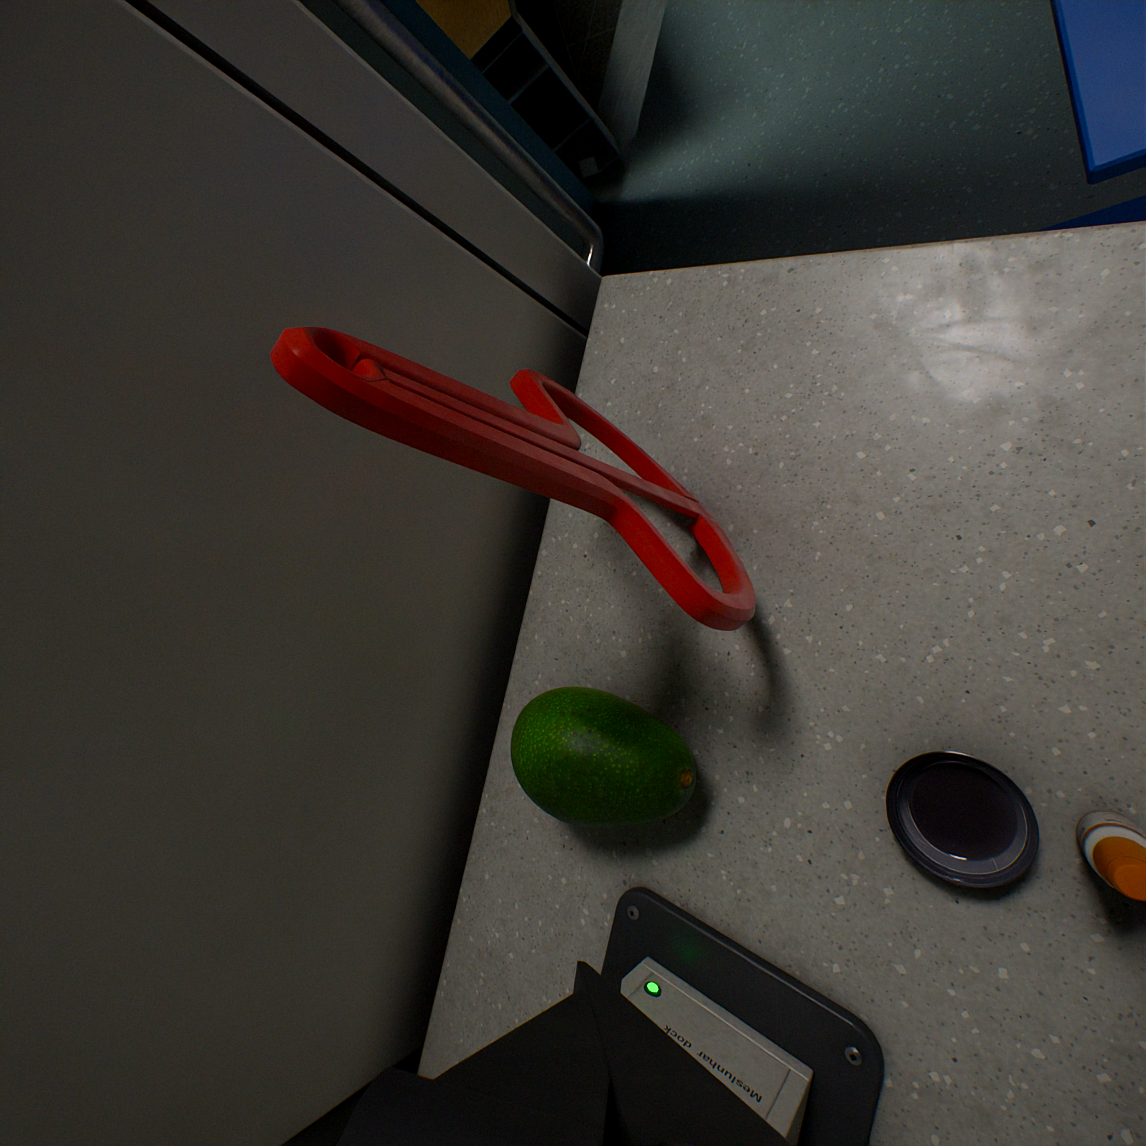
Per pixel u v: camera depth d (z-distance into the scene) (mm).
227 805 282
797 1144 257
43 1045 240
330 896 340
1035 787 234
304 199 260
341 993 359
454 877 423
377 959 378
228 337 246
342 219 275
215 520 255
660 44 1543
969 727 249
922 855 241
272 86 244
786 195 1285
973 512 258
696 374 345
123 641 236
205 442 247
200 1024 292
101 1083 260
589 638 363
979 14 1112
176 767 261
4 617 207
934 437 270
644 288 374
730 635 313
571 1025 81
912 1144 241
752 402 323
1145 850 188
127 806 248
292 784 307
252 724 285
